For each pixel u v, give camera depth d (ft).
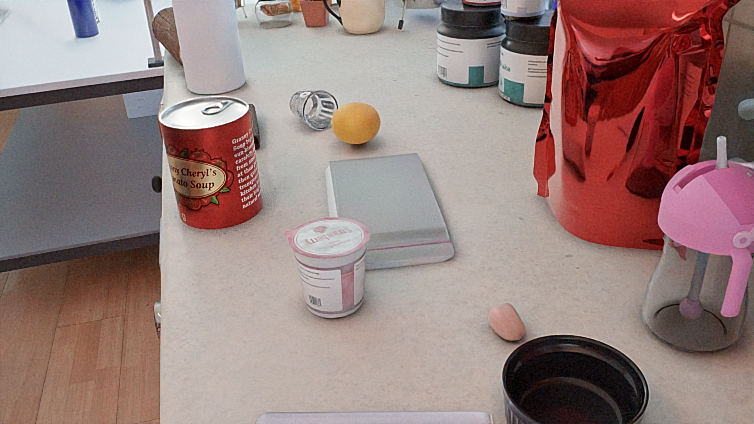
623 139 1.884
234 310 1.884
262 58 3.933
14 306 6.979
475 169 2.575
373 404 1.557
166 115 2.232
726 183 1.472
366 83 3.476
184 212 2.280
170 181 2.597
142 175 7.792
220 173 2.181
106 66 6.094
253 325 1.824
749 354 1.641
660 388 1.559
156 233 6.734
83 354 6.287
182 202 2.260
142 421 5.536
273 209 2.372
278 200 2.428
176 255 2.141
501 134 2.848
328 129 2.973
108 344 6.398
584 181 2.012
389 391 1.591
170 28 3.808
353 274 1.774
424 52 3.899
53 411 5.668
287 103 3.274
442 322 1.802
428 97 3.263
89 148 8.539
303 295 1.931
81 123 9.303
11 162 8.275
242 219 2.293
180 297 1.947
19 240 6.640
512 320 1.707
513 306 1.847
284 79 3.588
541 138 2.254
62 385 5.937
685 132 1.854
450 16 3.234
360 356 1.700
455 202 2.361
